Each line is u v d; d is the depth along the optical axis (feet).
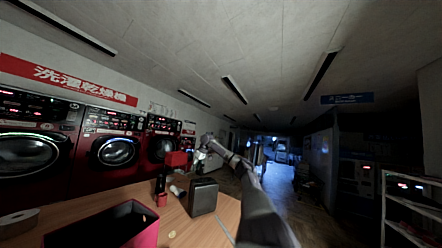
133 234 1.638
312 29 2.688
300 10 2.325
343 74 4.132
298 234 4.865
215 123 16.063
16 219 1.520
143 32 3.332
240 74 5.170
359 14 2.205
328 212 6.643
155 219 1.483
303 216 6.248
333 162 6.776
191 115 11.599
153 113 7.979
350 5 2.087
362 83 4.475
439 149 2.733
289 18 2.522
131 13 2.765
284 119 13.013
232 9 2.494
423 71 3.161
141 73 5.937
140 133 7.194
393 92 4.736
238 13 2.567
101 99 5.414
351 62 3.503
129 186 3.494
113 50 4.195
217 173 13.007
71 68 4.459
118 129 6.059
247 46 3.523
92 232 1.291
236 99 8.518
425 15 2.003
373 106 6.440
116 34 3.468
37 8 2.684
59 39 3.830
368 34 2.563
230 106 10.524
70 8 2.704
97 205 2.426
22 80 3.496
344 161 7.910
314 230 5.173
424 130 3.087
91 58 4.890
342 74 4.141
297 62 3.909
